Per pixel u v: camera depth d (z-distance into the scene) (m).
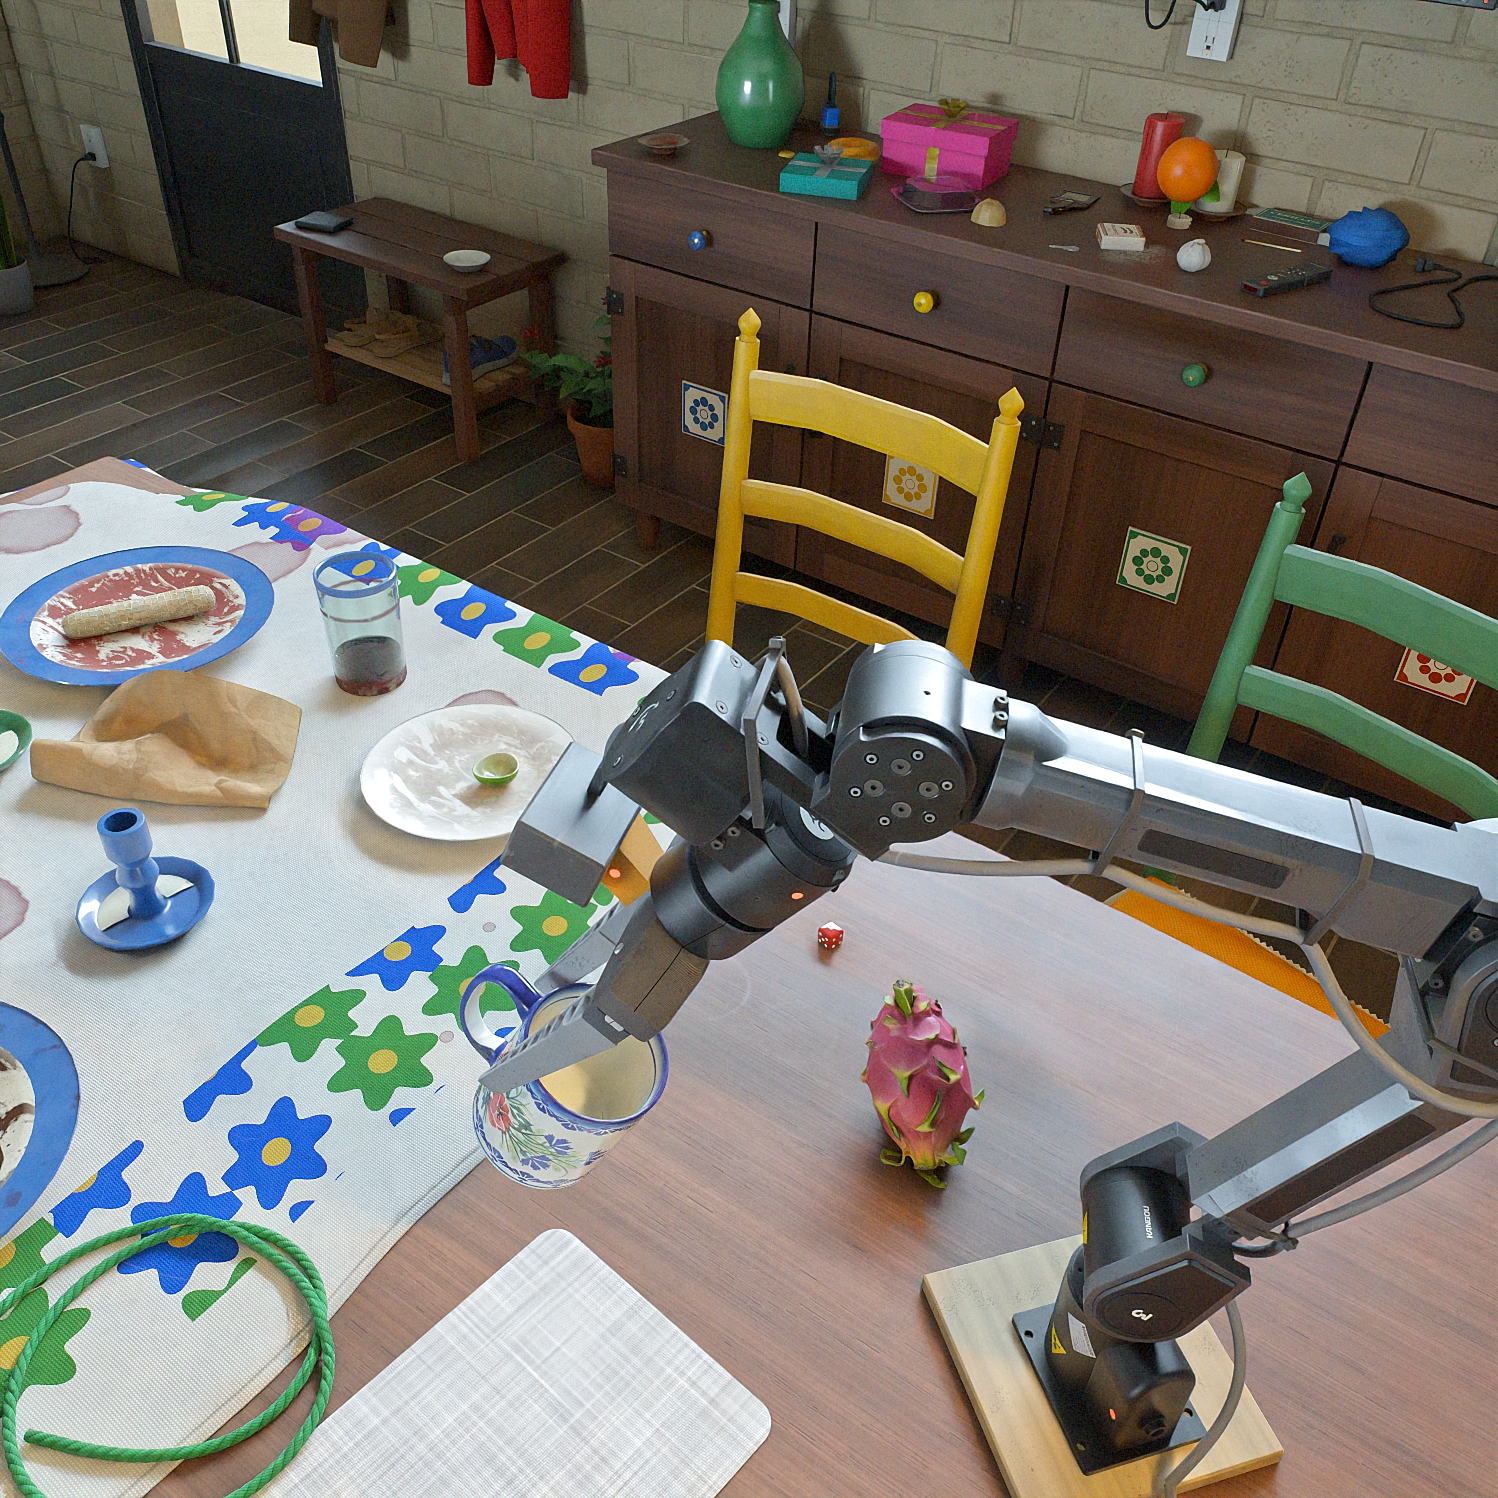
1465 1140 0.645
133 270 4.408
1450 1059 0.589
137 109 4.079
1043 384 2.316
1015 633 2.602
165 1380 0.823
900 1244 0.915
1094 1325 0.751
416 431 3.570
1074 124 2.535
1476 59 2.134
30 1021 1.004
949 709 0.555
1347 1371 0.857
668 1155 0.963
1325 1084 0.677
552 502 3.296
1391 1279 0.909
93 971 1.075
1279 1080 1.036
